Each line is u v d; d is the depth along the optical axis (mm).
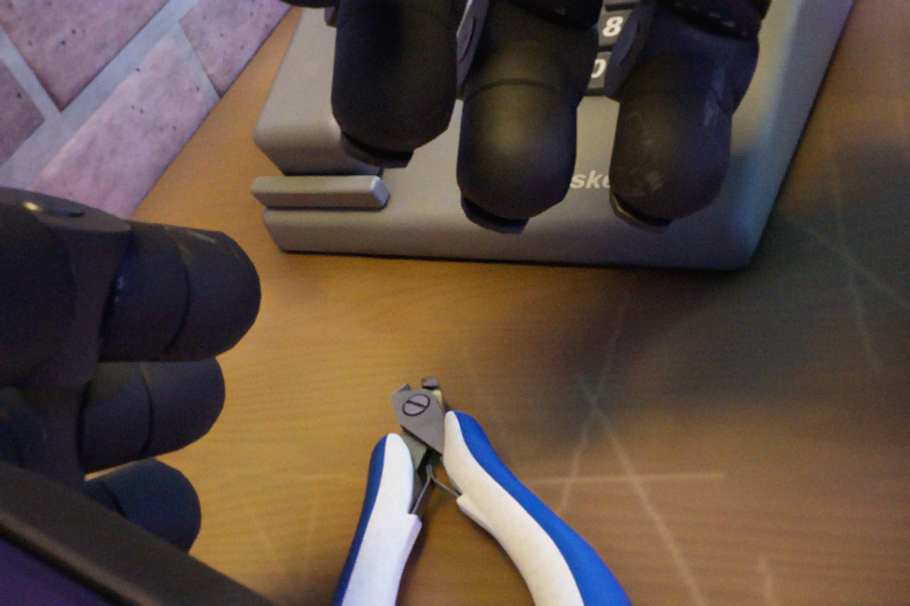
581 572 203
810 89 322
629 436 249
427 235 332
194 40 530
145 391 171
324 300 347
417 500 246
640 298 288
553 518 220
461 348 299
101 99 461
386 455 251
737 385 249
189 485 205
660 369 263
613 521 230
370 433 284
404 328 317
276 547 262
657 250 288
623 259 297
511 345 292
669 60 199
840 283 265
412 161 348
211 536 274
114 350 133
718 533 218
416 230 333
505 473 234
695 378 256
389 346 313
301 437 293
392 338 315
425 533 248
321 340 328
